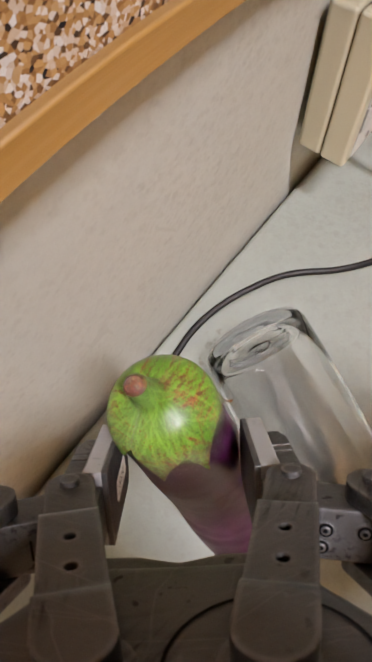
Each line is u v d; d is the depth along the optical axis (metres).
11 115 0.120
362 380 0.361
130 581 0.080
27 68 0.115
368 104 0.305
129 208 0.228
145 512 0.327
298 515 0.088
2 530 0.104
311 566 0.073
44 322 0.224
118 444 0.130
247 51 0.227
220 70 0.218
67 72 0.127
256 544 0.080
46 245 0.190
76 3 0.114
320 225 0.416
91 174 0.187
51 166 0.165
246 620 0.059
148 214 0.247
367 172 0.439
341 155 0.343
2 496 0.108
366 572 0.104
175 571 0.082
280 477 0.113
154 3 0.137
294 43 0.265
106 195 0.205
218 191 0.307
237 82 0.239
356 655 0.061
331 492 0.113
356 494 0.105
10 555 0.105
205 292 0.417
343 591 0.304
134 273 0.276
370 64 0.269
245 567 0.074
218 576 0.080
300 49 0.277
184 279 0.353
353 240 0.409
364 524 0.104
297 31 0.258
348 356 0.369
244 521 0.205
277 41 0.246
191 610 0.073
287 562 0.074
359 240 0.409
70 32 0.119
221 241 0.372
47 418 0.292
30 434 0.284
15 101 0.118
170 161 0.233
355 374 0.363
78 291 0.234
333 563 0.311
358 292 0.390
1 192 0.128
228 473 0.156
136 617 0.071
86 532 0.085
